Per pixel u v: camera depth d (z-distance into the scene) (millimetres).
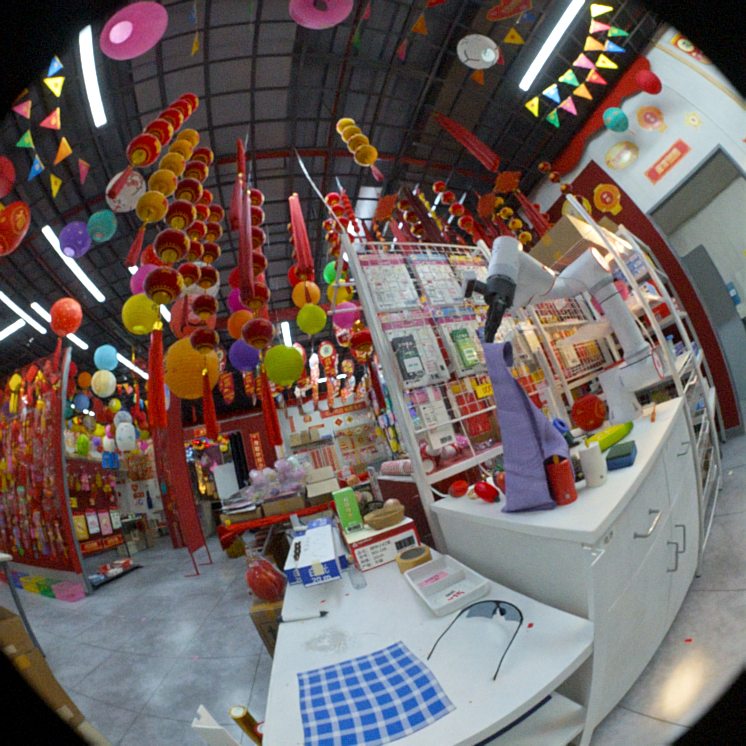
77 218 1315
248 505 2043
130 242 2159
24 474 1062
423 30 536
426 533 867
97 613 849
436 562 571
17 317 1440
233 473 4964
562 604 300
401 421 870
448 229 1933
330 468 2638
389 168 2681
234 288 1929
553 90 887
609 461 415
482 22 636
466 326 1139
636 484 314
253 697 542
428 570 559
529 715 177
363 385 5489
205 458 5988
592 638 165
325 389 7850
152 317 1376
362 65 1178
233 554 2949
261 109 1171
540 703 196
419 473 826
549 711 165
